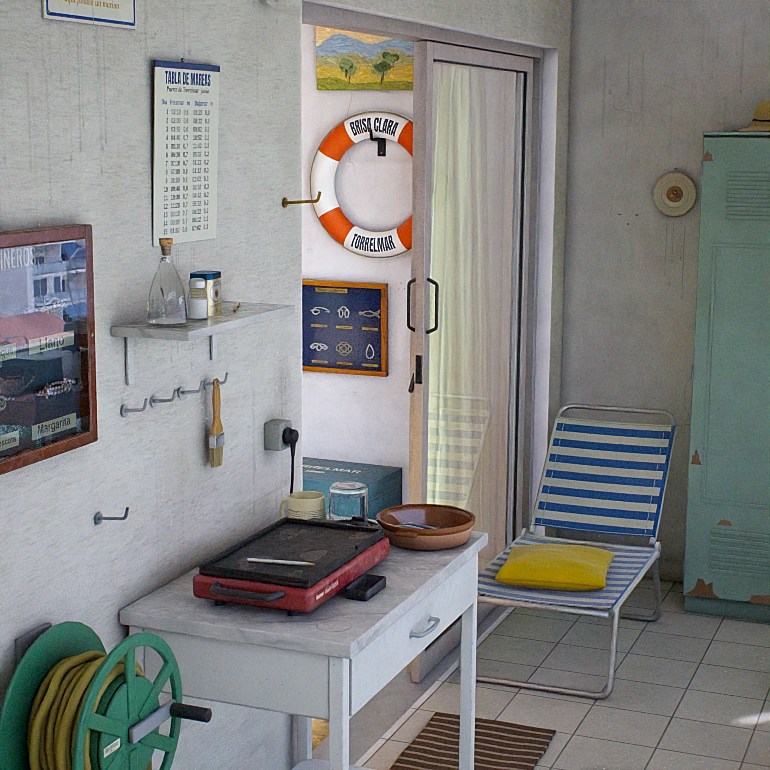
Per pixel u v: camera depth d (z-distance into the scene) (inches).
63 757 96.42
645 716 178.06
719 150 202.13
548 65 218.89
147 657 112.71
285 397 137.96
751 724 175.92
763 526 207.96
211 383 122.74
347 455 250.30
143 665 112.88
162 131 112.85
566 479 217.34
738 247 203.21
